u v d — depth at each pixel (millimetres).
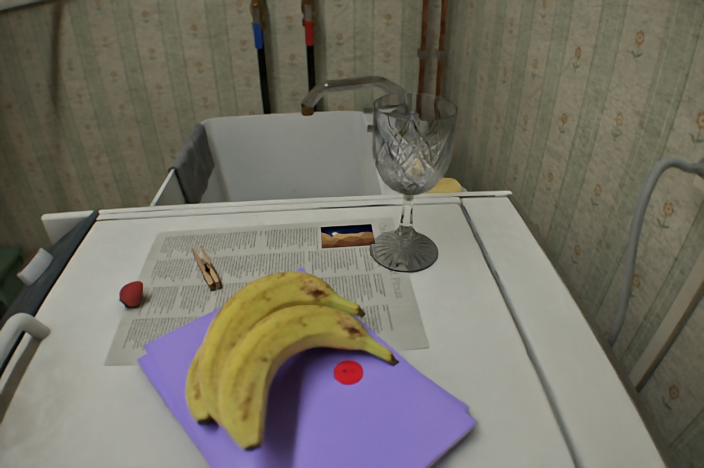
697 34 343
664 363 423
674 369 406
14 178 1252
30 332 363
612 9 471
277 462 275
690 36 353
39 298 425
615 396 335
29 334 367
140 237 516
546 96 676
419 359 372
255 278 456
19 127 1154
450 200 588
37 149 1205
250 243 506
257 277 458
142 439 301
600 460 289
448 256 487
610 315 533
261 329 296
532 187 758
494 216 561
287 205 578
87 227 537
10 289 1263
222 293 437
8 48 1008
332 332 326
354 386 328
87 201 1337
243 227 532
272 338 293
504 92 849
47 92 1105
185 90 1161
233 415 244
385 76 1192
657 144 426
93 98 1138
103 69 1093
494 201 591
